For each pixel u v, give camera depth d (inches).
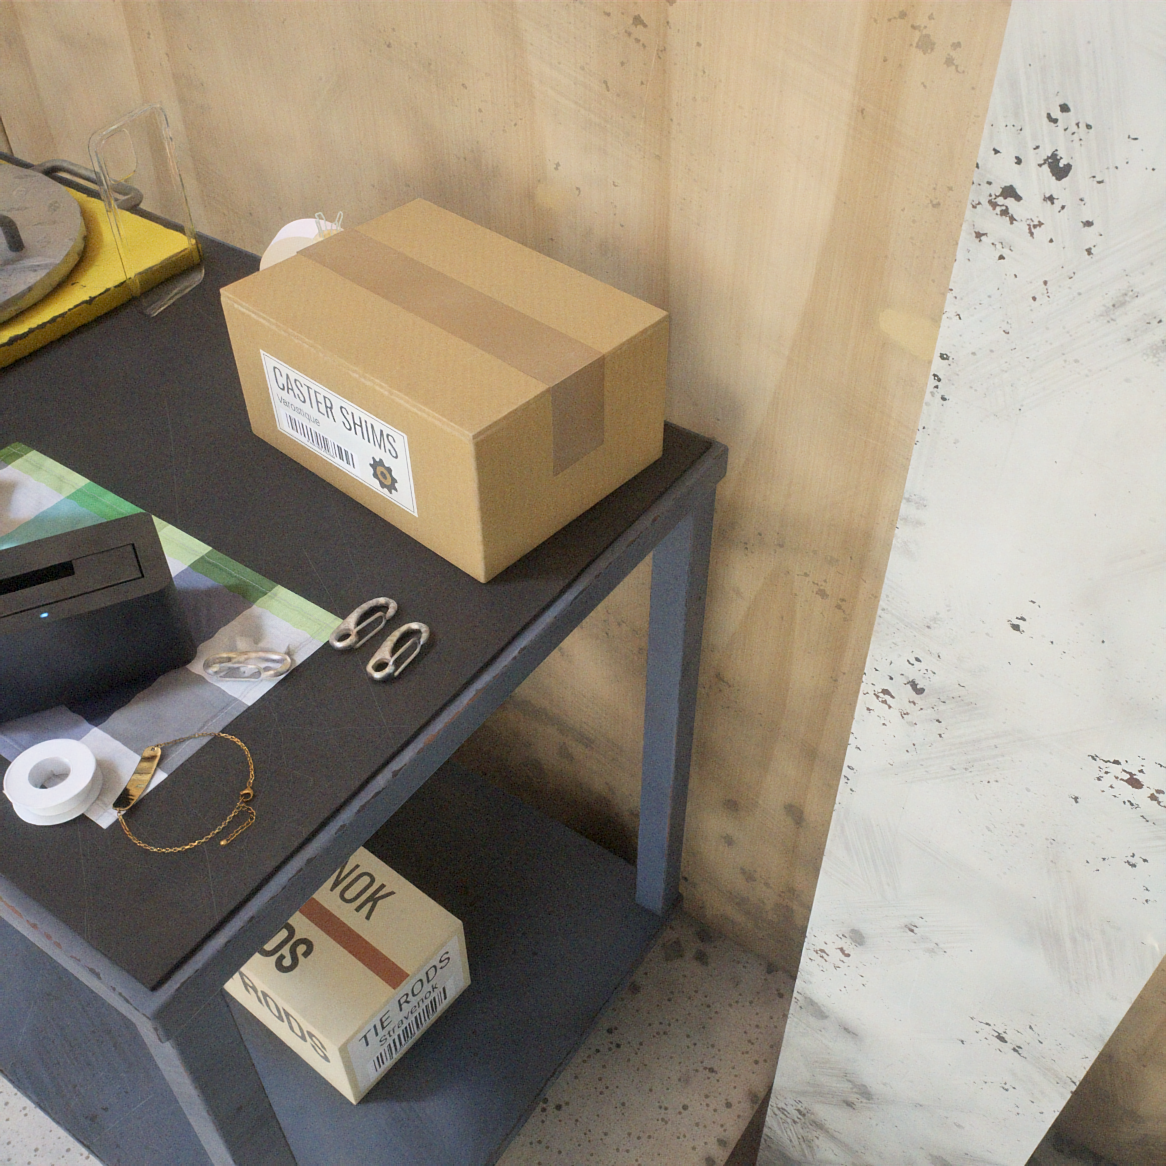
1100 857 25.94
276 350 31.39
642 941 50.48
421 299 31.52
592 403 30.46
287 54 39.71
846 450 36.08
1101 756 24.13
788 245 33.08
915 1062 35.98
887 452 35.26
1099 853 25.88
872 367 33.84
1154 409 18.96
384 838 53.95
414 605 30.17
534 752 57.36
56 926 23.91
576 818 58.79
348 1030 42.68
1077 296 18.56
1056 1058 31.58
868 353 33.64
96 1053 46.81
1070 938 28.21
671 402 39.01
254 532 32.04
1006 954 30.04
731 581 42.39
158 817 25.58
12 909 24.21
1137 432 19.37
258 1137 28.53
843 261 32.39
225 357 37.87
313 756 26.78
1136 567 20.94
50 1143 50.29
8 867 24.67
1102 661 22.64
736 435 38.24
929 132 29.00
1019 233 18.47
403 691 28.15
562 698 53.15
